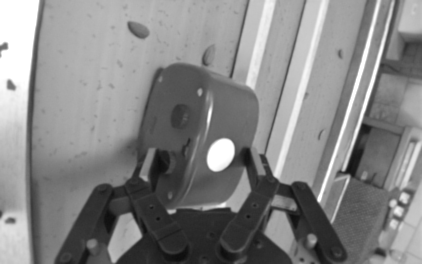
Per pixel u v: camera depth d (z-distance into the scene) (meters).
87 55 0.189
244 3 0.270
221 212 0.134
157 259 0.107
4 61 0.136
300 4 0.330
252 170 0.176
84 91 0.195
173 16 0.224
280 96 0.363
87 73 0.193
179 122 0.175
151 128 0.214
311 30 0.323
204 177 0.178
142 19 0.207
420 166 1.631
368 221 1.377
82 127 0.203
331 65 0.431
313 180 0.530
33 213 0.195
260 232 0.123
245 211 0.127
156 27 0.217
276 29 0.315
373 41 0.464
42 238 0.206
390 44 1.467
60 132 0.193
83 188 0.219
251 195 0.137
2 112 0.143
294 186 0.153
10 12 0.130
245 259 0.108
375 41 0.470
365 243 1.385
